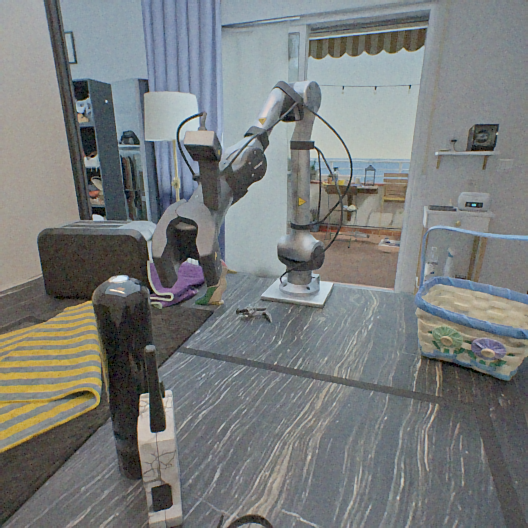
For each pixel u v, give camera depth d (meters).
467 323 0.546
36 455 0.427
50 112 1.065
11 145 0.971
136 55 3.175
